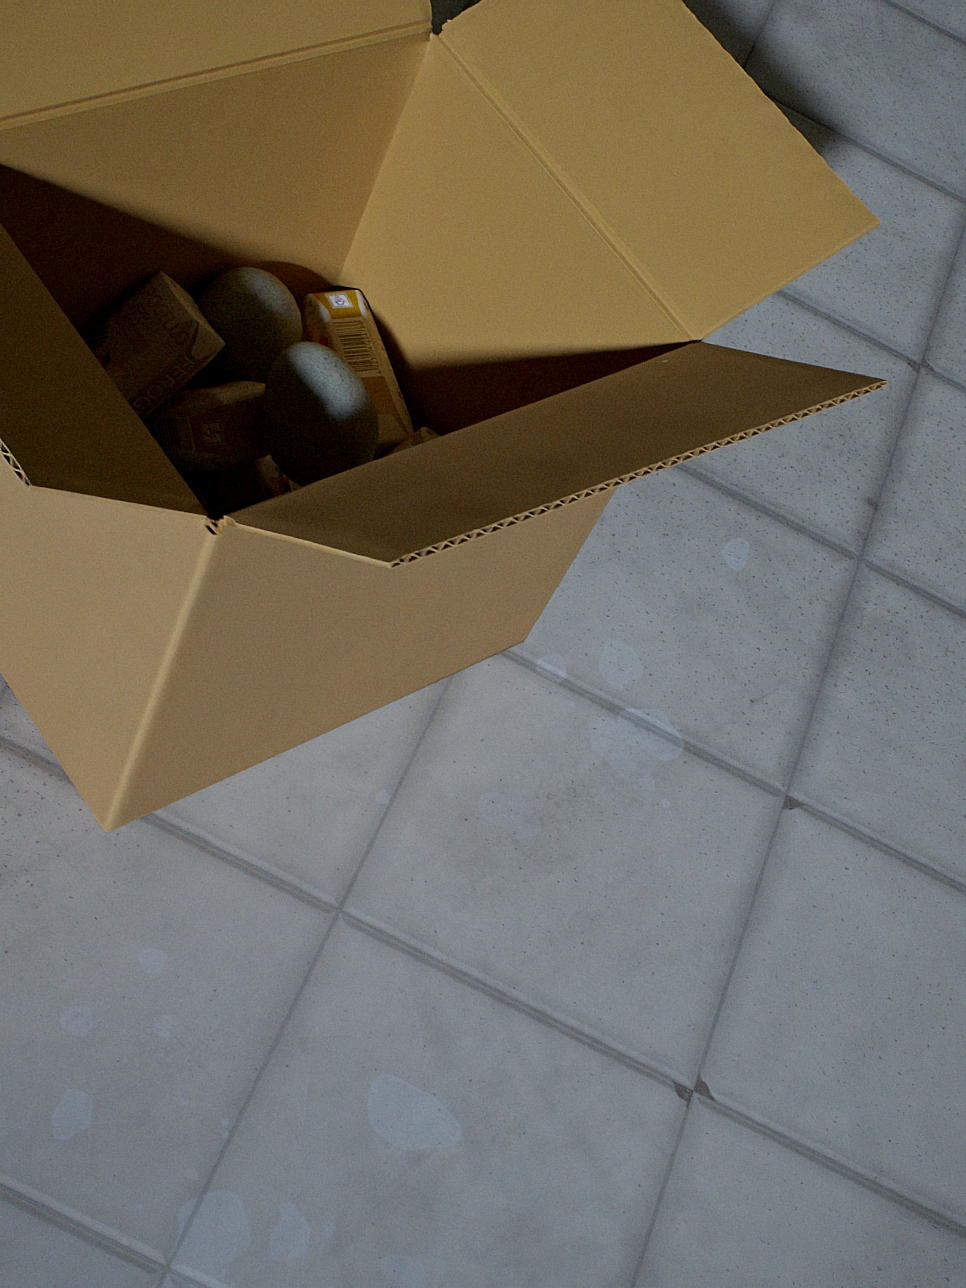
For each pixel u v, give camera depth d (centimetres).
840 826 113.0
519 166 98.9
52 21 87.5
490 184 101.1
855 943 108.8
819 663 119.5
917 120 154.9
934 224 148.0
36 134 88.6
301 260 110.2
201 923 96.8
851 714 118.1
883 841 113.4
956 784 117.6
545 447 81.5
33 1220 86.3
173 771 96.4
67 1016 92.0
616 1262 93.9
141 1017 93.1
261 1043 94.3
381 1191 92.1
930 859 113.8
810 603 122.1
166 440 104.4
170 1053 92.6
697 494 124.2
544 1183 95.0
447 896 102.1
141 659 87.7
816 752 115.5
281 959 97.1
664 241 95.7
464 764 107.1
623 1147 97.4
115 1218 87.5
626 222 96.1
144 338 100.9
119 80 90.0
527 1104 97.0
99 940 94.6
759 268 95.0
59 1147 88.5
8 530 93.9
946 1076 105.8
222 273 106.5
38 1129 88.6
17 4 86.4
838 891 110.4
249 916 97.9
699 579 120.2
